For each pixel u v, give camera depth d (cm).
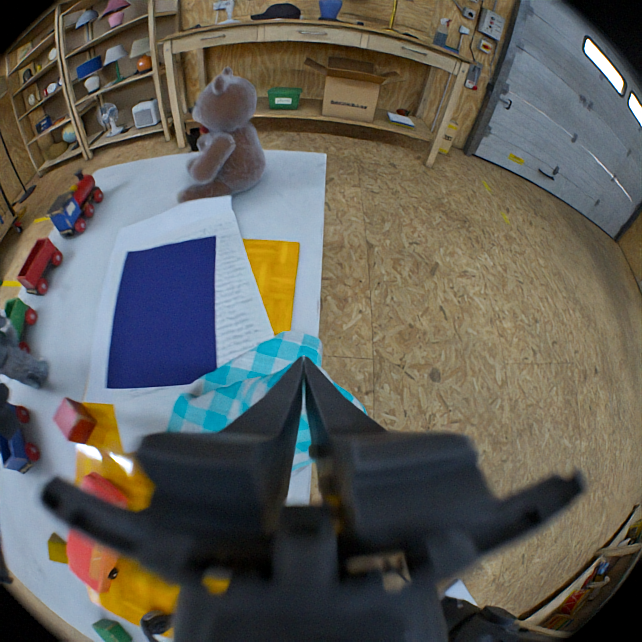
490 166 181.1
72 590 9.5
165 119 137.7
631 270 177.6
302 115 137.6
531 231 142.6
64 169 147.5
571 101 88.1
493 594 45.8
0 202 110.4
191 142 137.2
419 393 86.9
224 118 27.8
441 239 122.2
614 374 96.2
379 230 119.8
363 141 163.3
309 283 35.3
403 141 172.5
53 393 24.3
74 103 95.8
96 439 22.9
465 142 177.9
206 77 136.8
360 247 113.6
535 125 132.0
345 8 88.7
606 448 73.0
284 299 33.6
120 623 9.4
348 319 97.5
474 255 120.4
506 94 119.0
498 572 51.7
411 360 92.2
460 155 178.4
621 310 127.8
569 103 91.4
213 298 32.6
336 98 127.5
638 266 160.2
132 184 44.0
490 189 157.9
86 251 35.4
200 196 37.3
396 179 142.7
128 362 27.7
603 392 89.9
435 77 130.9
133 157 145.1
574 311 114.3
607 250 172.5
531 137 144.6
